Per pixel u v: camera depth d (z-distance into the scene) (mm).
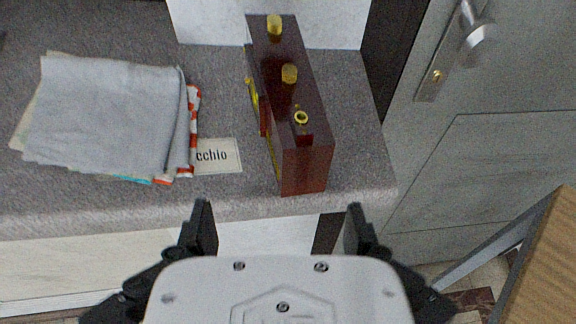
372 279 129
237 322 108
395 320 118
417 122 633
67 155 342
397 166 757
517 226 510
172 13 382
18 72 364
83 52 384
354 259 135
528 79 591
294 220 893
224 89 410
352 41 453
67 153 342
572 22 505
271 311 113
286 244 1028
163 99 371
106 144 350
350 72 455
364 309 118
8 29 373
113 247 829
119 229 373
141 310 141
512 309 380
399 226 1081
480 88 586
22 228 339
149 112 368
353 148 426
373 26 434
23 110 355
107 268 929
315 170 358
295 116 312
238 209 385
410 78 533
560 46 541
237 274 122
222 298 114
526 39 514
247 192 383
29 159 340
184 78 402
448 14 451
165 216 368
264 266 126
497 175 892
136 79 368
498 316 399
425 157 746
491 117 660
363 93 450
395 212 972
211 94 404
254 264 127
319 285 123
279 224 897
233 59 422
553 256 410
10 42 370
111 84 363
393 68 506
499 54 528
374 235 181
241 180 385
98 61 358
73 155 342
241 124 403
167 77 369
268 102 327
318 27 427
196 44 417
